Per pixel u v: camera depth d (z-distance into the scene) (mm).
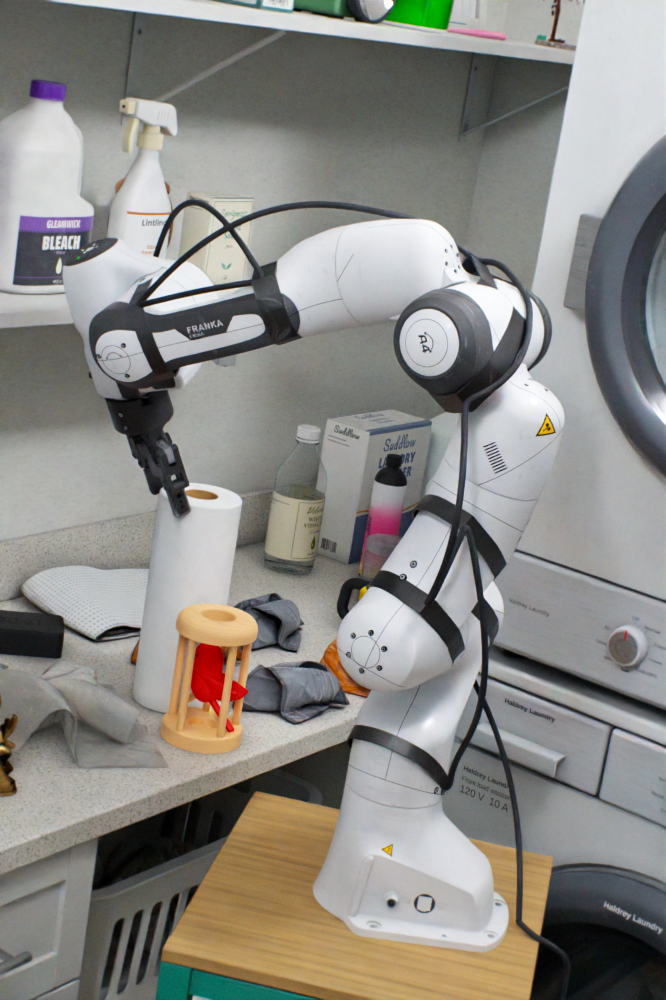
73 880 2100
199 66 2722
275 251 2989
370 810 2060
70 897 2104
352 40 2995
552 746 2491
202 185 2801
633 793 2427
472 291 1913
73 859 2089
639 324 2317
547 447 1928
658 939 2385
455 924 2073
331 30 2456
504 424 1912
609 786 2447
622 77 2315
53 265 2334
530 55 2865
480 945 2056
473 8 3108
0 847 1966
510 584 2498
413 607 1943
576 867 2509
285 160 2944
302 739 2377
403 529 3216
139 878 2328
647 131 2304
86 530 2787
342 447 3083
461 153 3342
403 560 1978
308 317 2007
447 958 2034
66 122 2311
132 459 2851
